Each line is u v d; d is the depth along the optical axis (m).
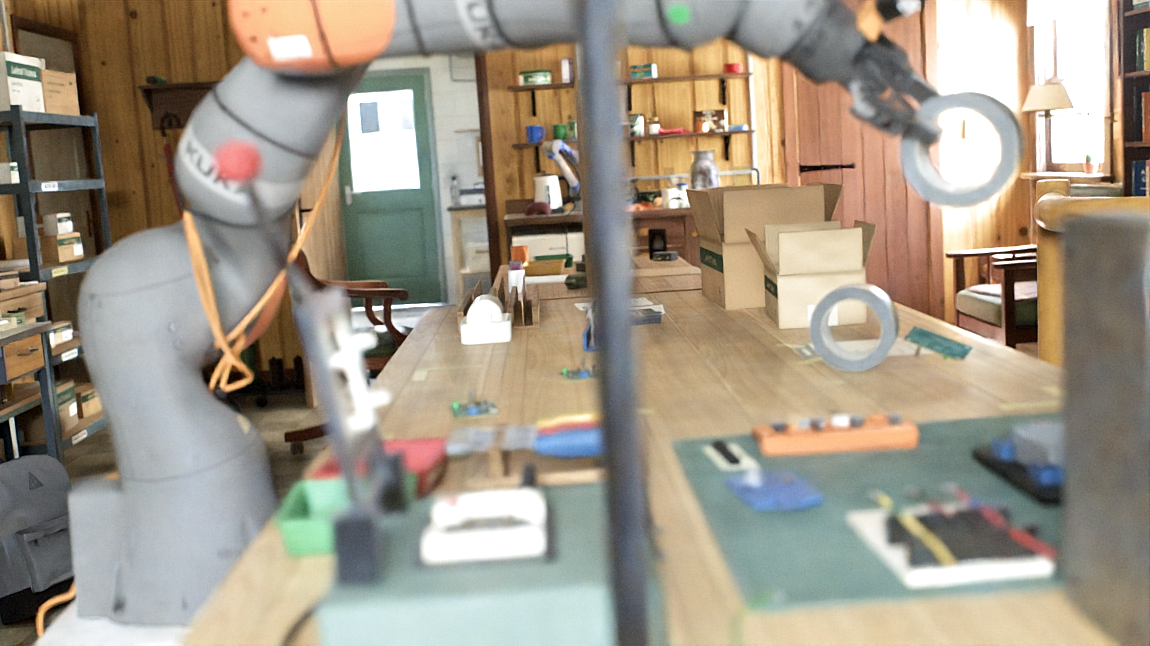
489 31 1.181
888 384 1.558
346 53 1.196
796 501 1.043
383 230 11.014
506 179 7.298
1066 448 0.786
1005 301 5.728
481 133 7.300
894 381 1.575
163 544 1.433
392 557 0.805
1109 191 5.856
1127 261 0.686
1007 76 7.388
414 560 0.786
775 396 1.527
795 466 1.180
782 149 7.367
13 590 3.497
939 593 0.830
